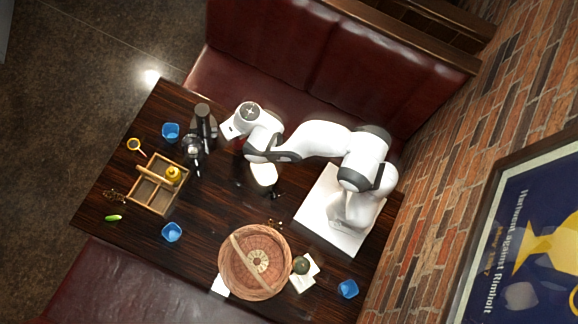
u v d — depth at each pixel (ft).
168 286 7.367
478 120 5.745
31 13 9.741
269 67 8.169
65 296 7.155
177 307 7.307
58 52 9.614
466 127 6.031
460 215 4.938
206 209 6.742
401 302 5.392
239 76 8.387
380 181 4.934
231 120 5.830
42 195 8.900
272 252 6.486
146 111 6.983
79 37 9.750
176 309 7.298
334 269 6.773
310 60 7.562
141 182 6.633
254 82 8.400
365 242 6.931
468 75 6.725
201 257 6.571
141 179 6.557
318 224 6.865
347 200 5.838
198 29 10.149
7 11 9.426
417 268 5.393
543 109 4.338
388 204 7.123
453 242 4.797
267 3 6.908
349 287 6.704
